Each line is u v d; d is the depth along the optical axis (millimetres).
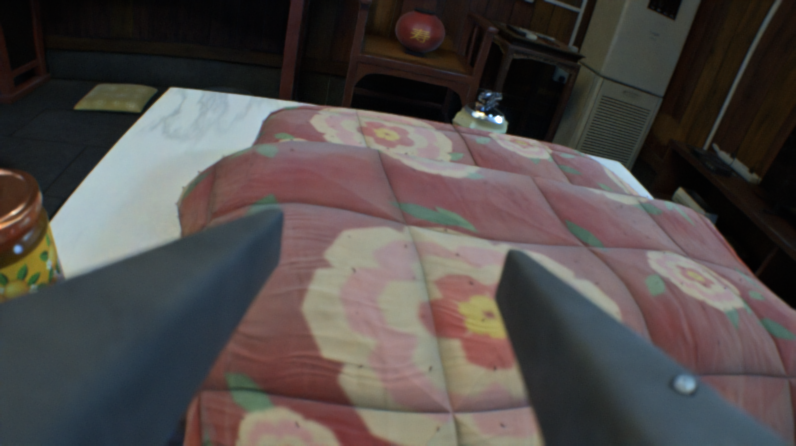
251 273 81
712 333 192
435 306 184
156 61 2360
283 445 136
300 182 233
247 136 532
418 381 159
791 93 1511
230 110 585
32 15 1974
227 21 2283
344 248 196
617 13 2073
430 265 205
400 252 207
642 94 2301
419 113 2706
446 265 209
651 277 227
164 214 377
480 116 579
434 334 174
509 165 436
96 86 2186
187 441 138
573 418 52
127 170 419
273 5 2262
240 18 2283
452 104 2686
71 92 2182
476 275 208
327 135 391
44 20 2096
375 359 161
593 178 460
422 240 222
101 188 385
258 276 86
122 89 2184
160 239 349
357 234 207
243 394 143
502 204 291
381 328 170
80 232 329
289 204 211
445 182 298
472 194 293
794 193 1248
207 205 218
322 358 156
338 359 158
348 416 146
